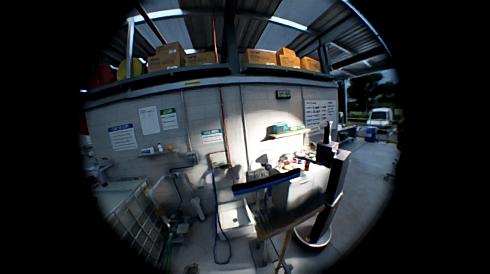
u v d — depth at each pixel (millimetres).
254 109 1511
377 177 1447
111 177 1054
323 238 758
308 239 800
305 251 799
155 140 1213
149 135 1181
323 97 1862
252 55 1285
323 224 694
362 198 1188
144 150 1072
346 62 2607
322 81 1789
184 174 1291
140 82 1007
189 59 1116
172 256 813
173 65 1062
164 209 1359
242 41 2249
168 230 935
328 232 801
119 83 854
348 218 991
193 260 808
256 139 1588
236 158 1551
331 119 2006
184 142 1326
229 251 945
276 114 1616
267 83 1504
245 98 1454
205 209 1550
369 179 1501
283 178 540
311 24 1574
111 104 957
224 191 1582
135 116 1092
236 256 879
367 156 2308
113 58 1148
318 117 1871
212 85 1314
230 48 1309
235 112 1447
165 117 1211
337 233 865
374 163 1898
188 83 1182
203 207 1534
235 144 1515
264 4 1200
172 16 1044
